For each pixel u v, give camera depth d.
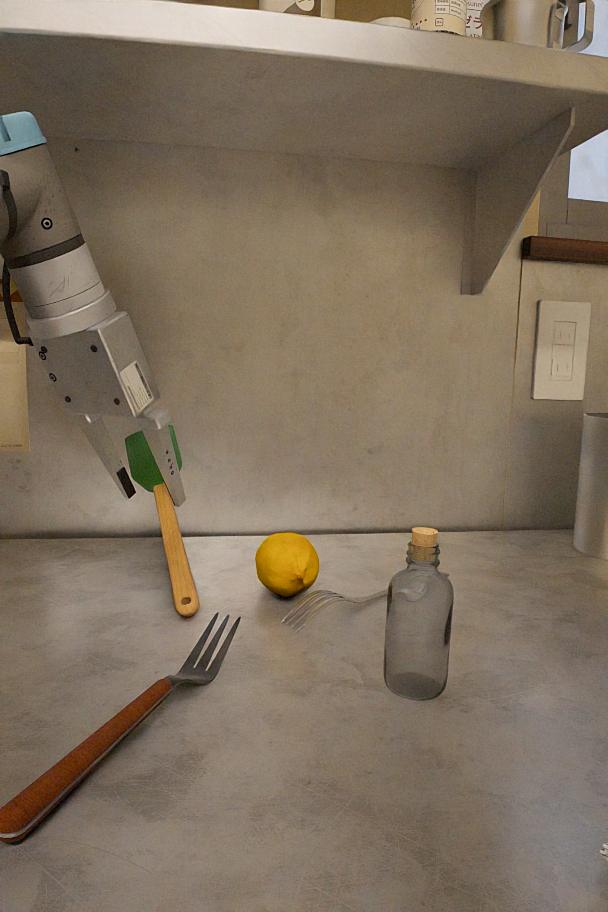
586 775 0.295
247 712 0.345
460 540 0.699
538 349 0.726
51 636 0.430
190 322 0.663
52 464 0.664
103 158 0.623
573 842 0.251
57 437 0.660
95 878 0.227
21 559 0.590
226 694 0.363
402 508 0.737
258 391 0.687
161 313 0.657
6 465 0.656
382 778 0.291
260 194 0.653
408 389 0.714
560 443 0.757
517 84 0.466
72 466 0.668
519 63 0.459
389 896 0.224
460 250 0.698
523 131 0.562
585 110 0.507
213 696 0.360
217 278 0.660
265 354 0.682
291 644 0.431
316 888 0.227
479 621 0.477
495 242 0.643
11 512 0.665
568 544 0.693
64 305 0.463
